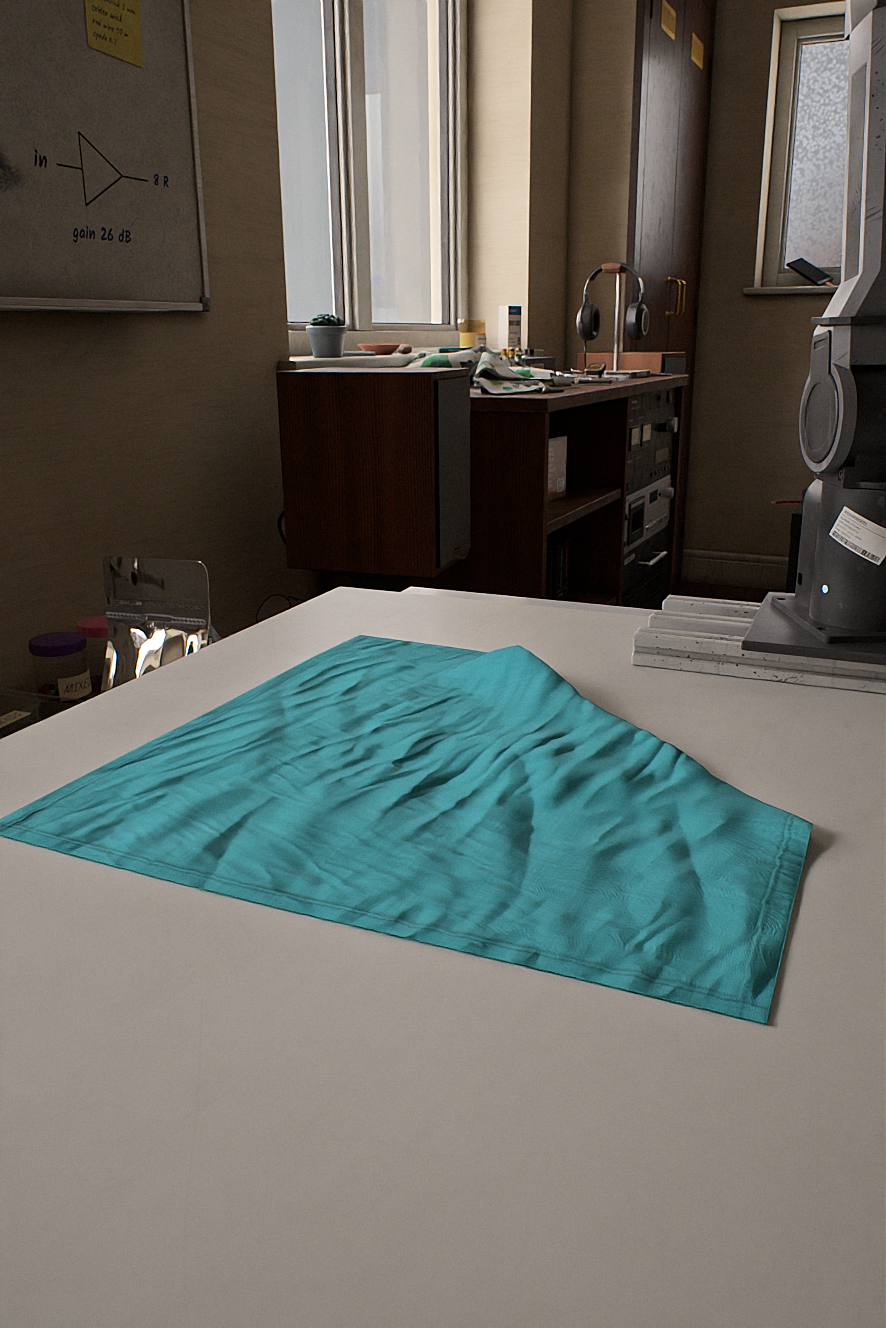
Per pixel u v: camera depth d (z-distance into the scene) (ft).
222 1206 0.784
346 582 6.505
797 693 1.894
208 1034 0.980
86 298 4.532
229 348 5.544
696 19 10.848
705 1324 0.687
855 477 1.864
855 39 1.813
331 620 2.403
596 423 7.222
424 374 4.921
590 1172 0.814
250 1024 0.994
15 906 1.203
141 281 4.826
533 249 9.300
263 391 5.872
